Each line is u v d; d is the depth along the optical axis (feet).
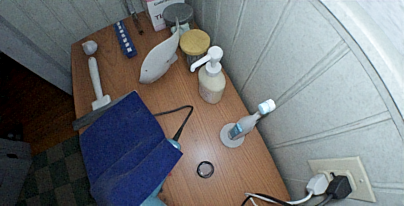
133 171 0.985
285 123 0.960
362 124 0.443
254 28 0.860
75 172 3.659
